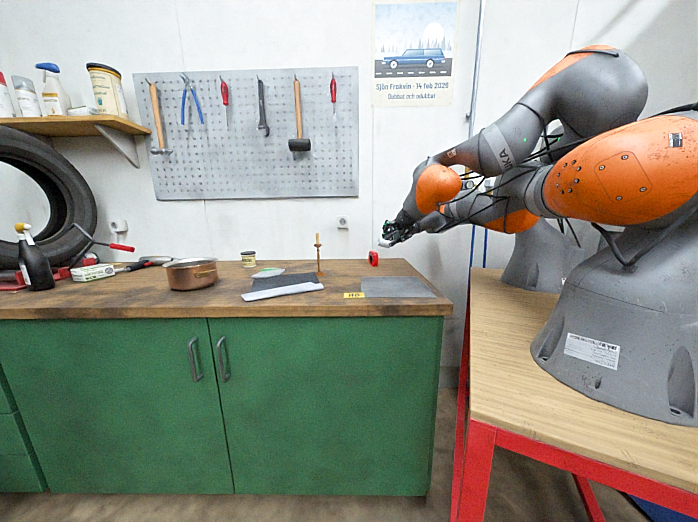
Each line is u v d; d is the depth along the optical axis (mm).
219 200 1354
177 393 839
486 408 379
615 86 486
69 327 789
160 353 804
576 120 549
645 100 487
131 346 800
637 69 480
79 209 1220
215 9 1152
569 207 416
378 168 1298
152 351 803
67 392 847
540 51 1164
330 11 1144
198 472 918
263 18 1156
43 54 1209
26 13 1171
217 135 1261
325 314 741
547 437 336
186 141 1270
